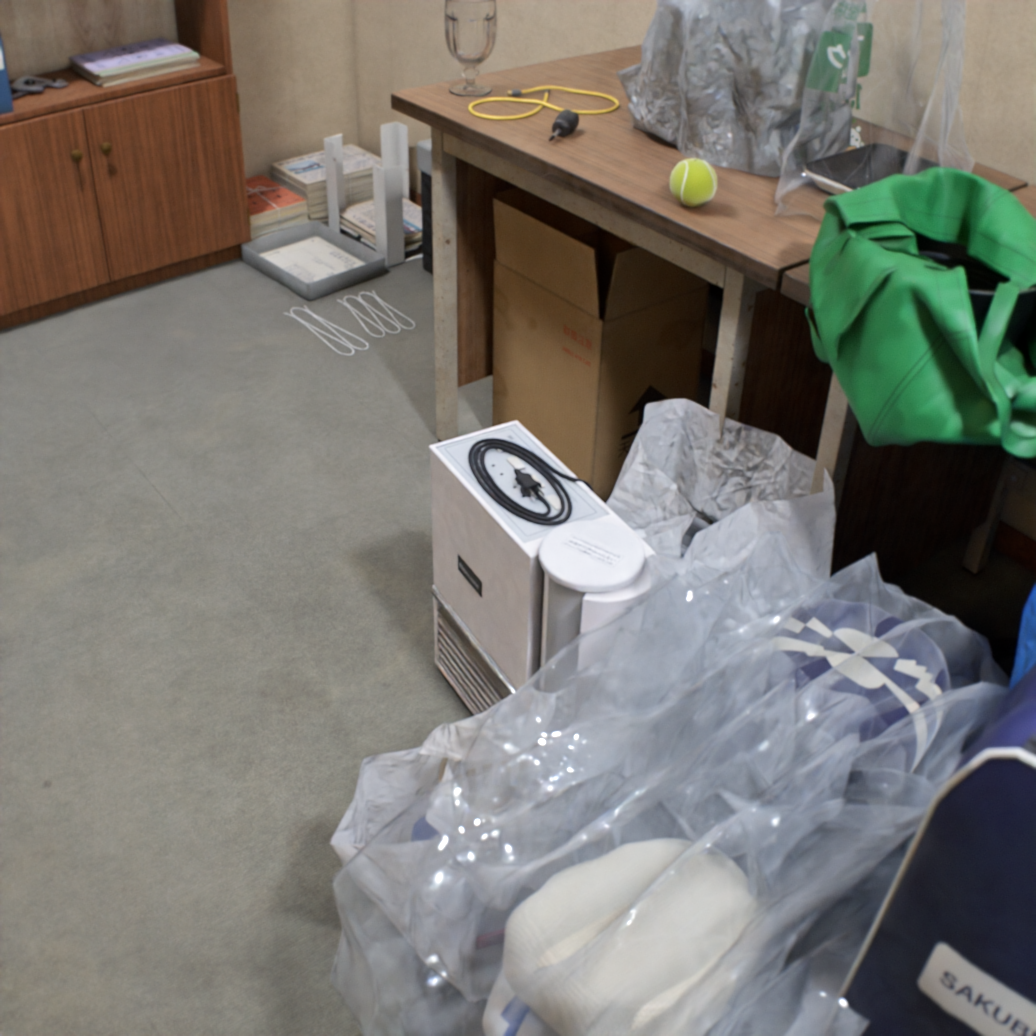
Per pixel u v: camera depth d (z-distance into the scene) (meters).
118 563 2.140
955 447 1.841
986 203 1.341
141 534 2.211
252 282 3.080
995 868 0.816
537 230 2.077
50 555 2.154
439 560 1.780
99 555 2.157
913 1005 0.927
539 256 2.109
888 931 0.926
